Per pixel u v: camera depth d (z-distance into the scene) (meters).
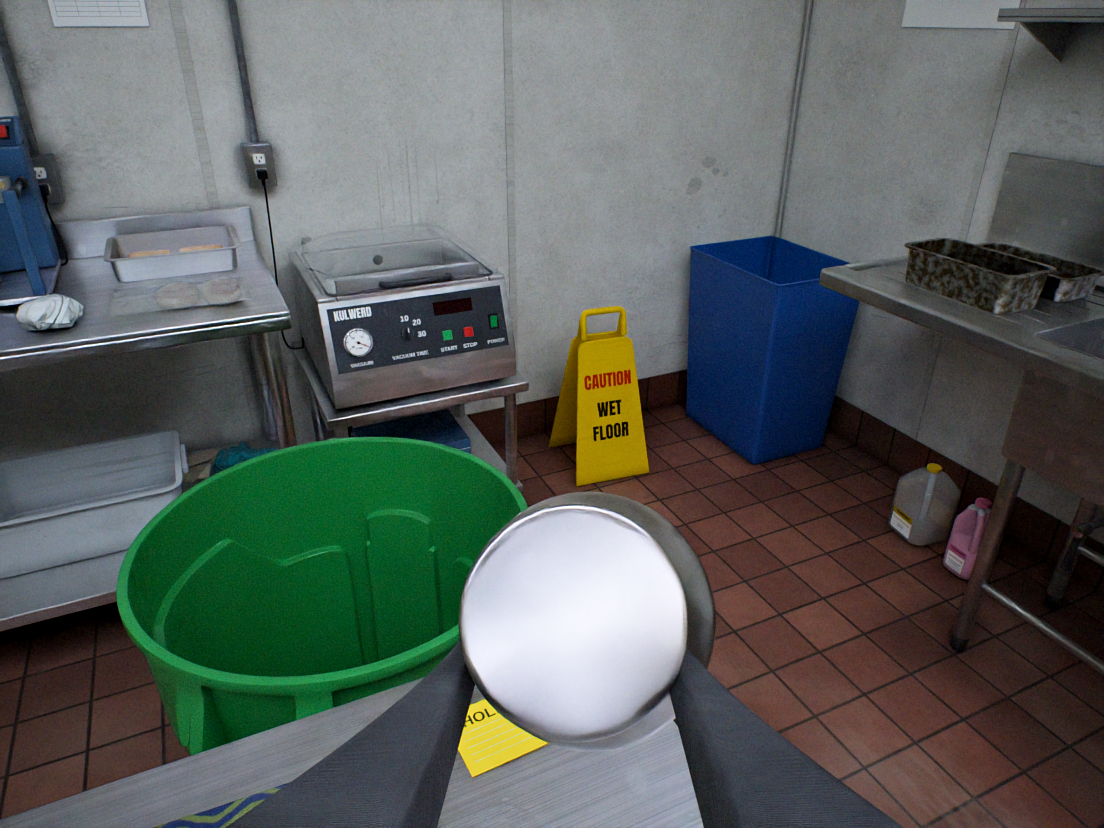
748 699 1.913
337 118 2.306
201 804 0.672
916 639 2.098
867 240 2.798
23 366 1.593
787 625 2.145
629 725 0.129
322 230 2.423
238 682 0.948
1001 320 1.782
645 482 2.795
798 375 2.776
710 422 3.100
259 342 2.410
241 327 1.749
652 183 2.861
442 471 1.479
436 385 2.139
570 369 2.791
